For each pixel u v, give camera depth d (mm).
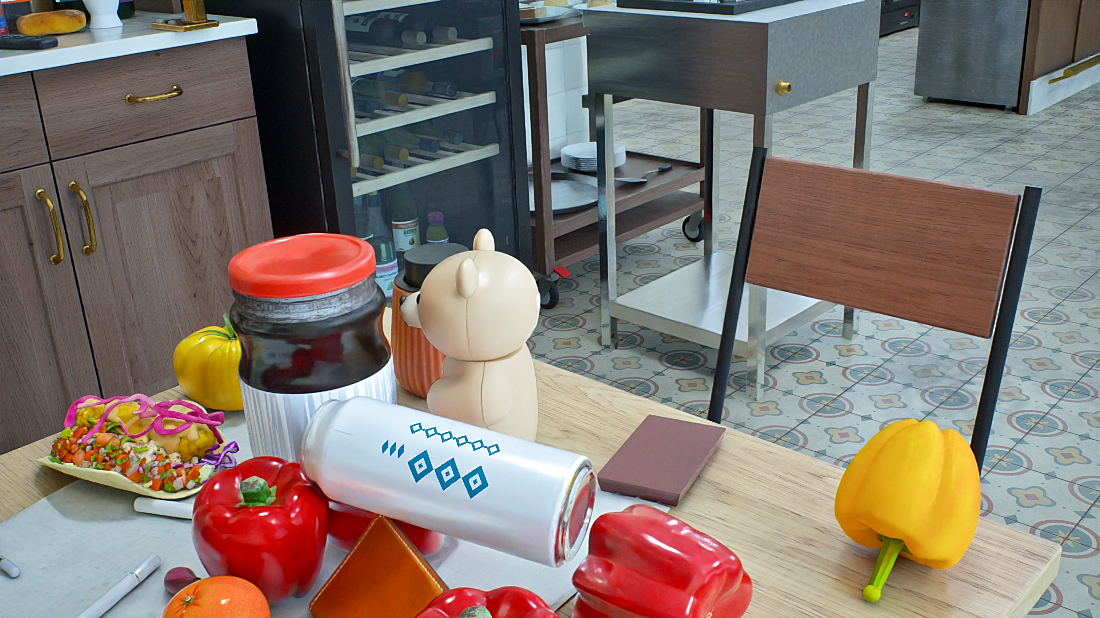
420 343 918
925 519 643
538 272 3000
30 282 2039
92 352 2162
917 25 7630
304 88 2266
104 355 2177
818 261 1300
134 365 2239
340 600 652
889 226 1242
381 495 634
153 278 2219
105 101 2059
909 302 1231
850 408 2455
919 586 677
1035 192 1138
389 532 656
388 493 631
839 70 2428
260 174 2349
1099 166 4175
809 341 2800
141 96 2110
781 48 2237
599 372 2686
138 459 812
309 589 685
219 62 2216
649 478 782
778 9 2355
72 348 2124
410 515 634
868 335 2818
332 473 642
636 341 2848
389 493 631
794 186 1315
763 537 733
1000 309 1167
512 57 2602
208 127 2232
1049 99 5133
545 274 2984
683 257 3427
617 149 3546
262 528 639
